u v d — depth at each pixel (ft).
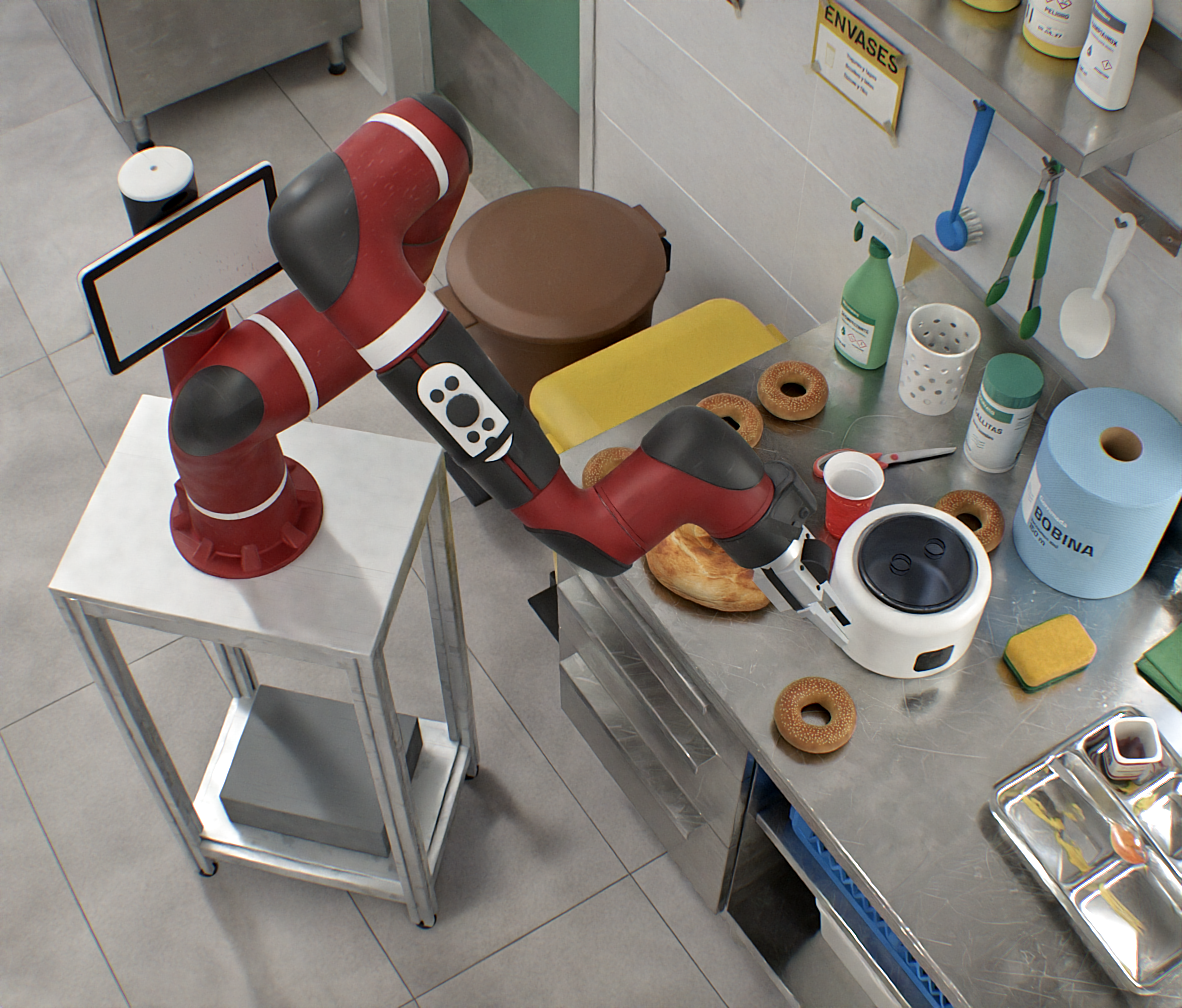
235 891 8.864
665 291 10.435
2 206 12.522
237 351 5.633
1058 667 6.311
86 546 6.603
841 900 7.001
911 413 7.295
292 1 12.541
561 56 10.990
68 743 9.436
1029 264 6.974
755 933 8.086
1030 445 7.186
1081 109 5.346
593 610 7.447
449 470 10.226
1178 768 6.028
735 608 6.547
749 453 4.961
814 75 7.777
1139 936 5.682
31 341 11.551
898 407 7.317
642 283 9.013
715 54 8.507
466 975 8.585
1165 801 6.043
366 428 11.037
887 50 7.117
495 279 8.975
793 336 9.208
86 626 6.670
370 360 4.687
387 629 6.541
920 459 7.125
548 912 8.834
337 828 8.315
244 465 6.074
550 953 8.678
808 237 8.558
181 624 6.461
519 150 12.403
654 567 6.623
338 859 8.491
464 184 4.986
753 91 8.350
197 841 8.512
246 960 8.599
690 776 7.437
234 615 6.400
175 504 6.709
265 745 8.554
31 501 10.603
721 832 7.412
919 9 5.695
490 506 10.626
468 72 12.583
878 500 6.977
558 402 8.438
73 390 11.243
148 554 6.583
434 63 13.137
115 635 9.939
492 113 12.538
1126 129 5.286
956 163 7.105
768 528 5.031
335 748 8.553
